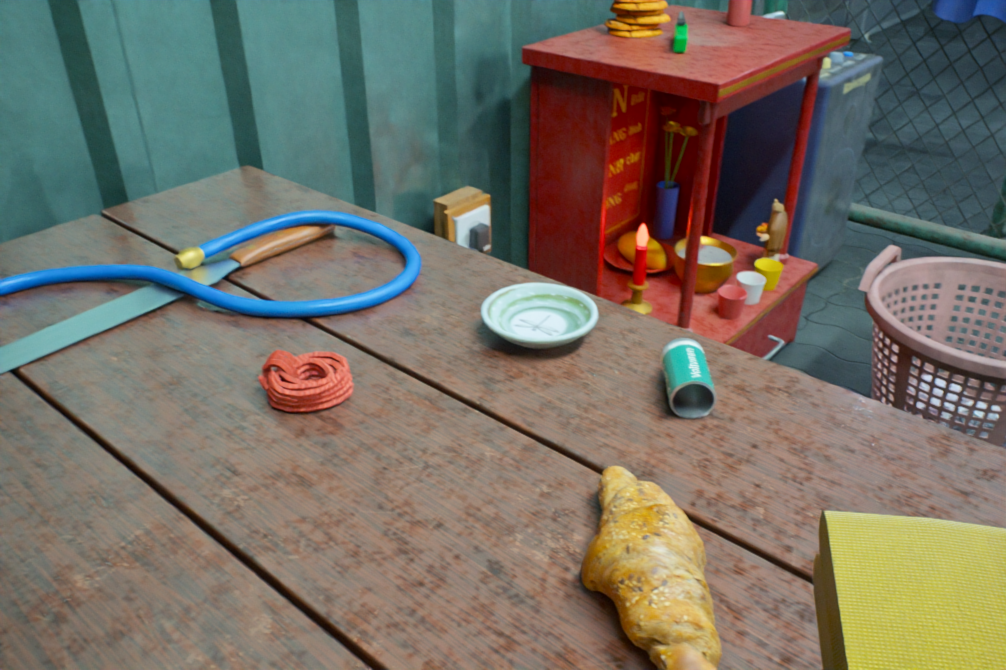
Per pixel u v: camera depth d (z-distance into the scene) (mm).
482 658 435
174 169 1118
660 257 1729
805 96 1609
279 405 617
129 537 510
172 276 760
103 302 761
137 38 1024
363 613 460
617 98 1683
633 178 1837
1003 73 3861
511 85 1579
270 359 623
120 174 1035
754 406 622
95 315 732
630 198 1856
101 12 954
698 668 398
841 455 573
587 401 628
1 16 907
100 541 507
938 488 545
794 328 1823
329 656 436
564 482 551
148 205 954
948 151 2957
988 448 579
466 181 1528
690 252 1439
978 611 270
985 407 1528
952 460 569
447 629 451
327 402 617
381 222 911
